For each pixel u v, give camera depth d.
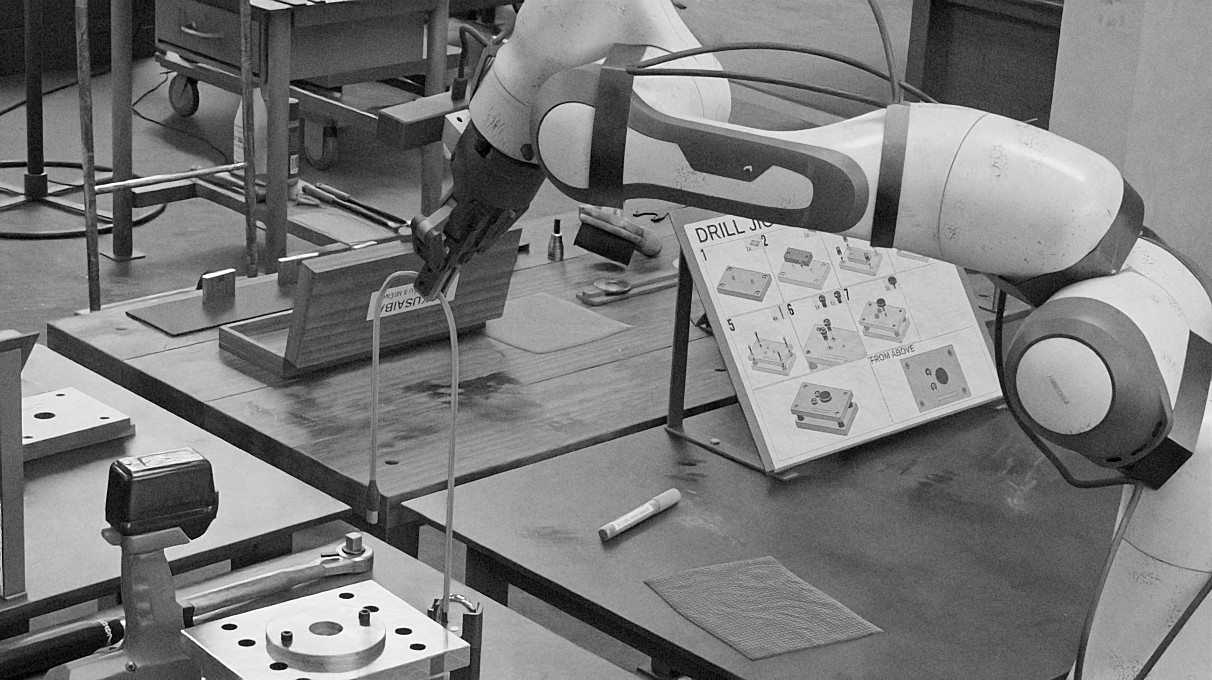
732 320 2.899
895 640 2.493
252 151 5.417
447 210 1.992
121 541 2.196
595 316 3.370
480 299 3.225
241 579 2.585
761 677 2.400
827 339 2.984
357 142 7.246
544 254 3.621
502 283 3.238
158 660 2.240
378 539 2.699
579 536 2.687
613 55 1.832
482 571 2.736
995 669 2.445
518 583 2.693
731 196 1.776
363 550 2.619
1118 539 1.675
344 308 3.058
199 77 7.224
